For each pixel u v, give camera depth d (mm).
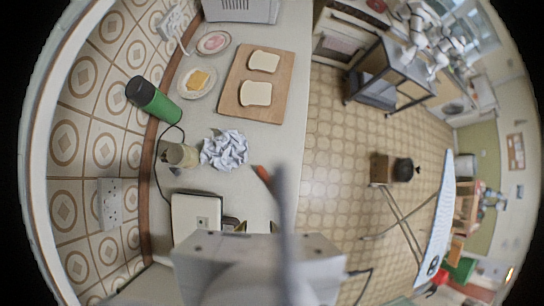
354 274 119
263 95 538
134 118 374
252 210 541
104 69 186
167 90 514
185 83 528
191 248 105
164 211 495
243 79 547
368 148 1606
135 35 240
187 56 542
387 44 820
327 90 1588
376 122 1647
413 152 1713
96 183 231
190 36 531
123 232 330
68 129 120
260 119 545
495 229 652
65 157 118
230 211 531
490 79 667
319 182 1508
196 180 522
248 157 551
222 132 500
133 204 402
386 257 1568
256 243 134
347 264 1494
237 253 111
